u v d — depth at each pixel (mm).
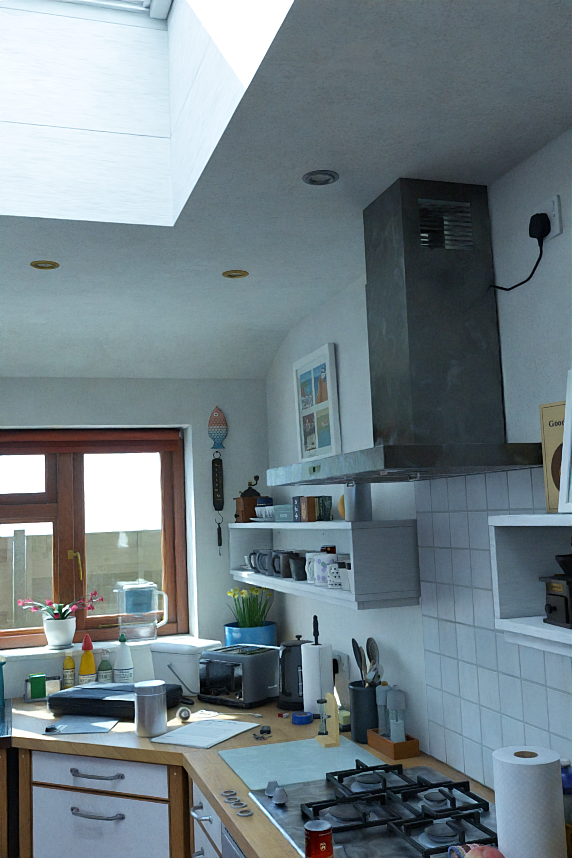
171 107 2287
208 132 1862
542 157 1874
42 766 2779
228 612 3753
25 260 2521
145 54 2309
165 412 3765
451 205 2039
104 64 2270
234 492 3823
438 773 2208
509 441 2007
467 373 1997
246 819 1951
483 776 2116
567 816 1634
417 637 2473
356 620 2913
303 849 1747
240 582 3785
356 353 2895
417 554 2458
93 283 2795
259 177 1974
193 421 3800
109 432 3779
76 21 2259
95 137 2240
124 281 2787
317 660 2905
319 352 3147
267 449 3894
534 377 1909
